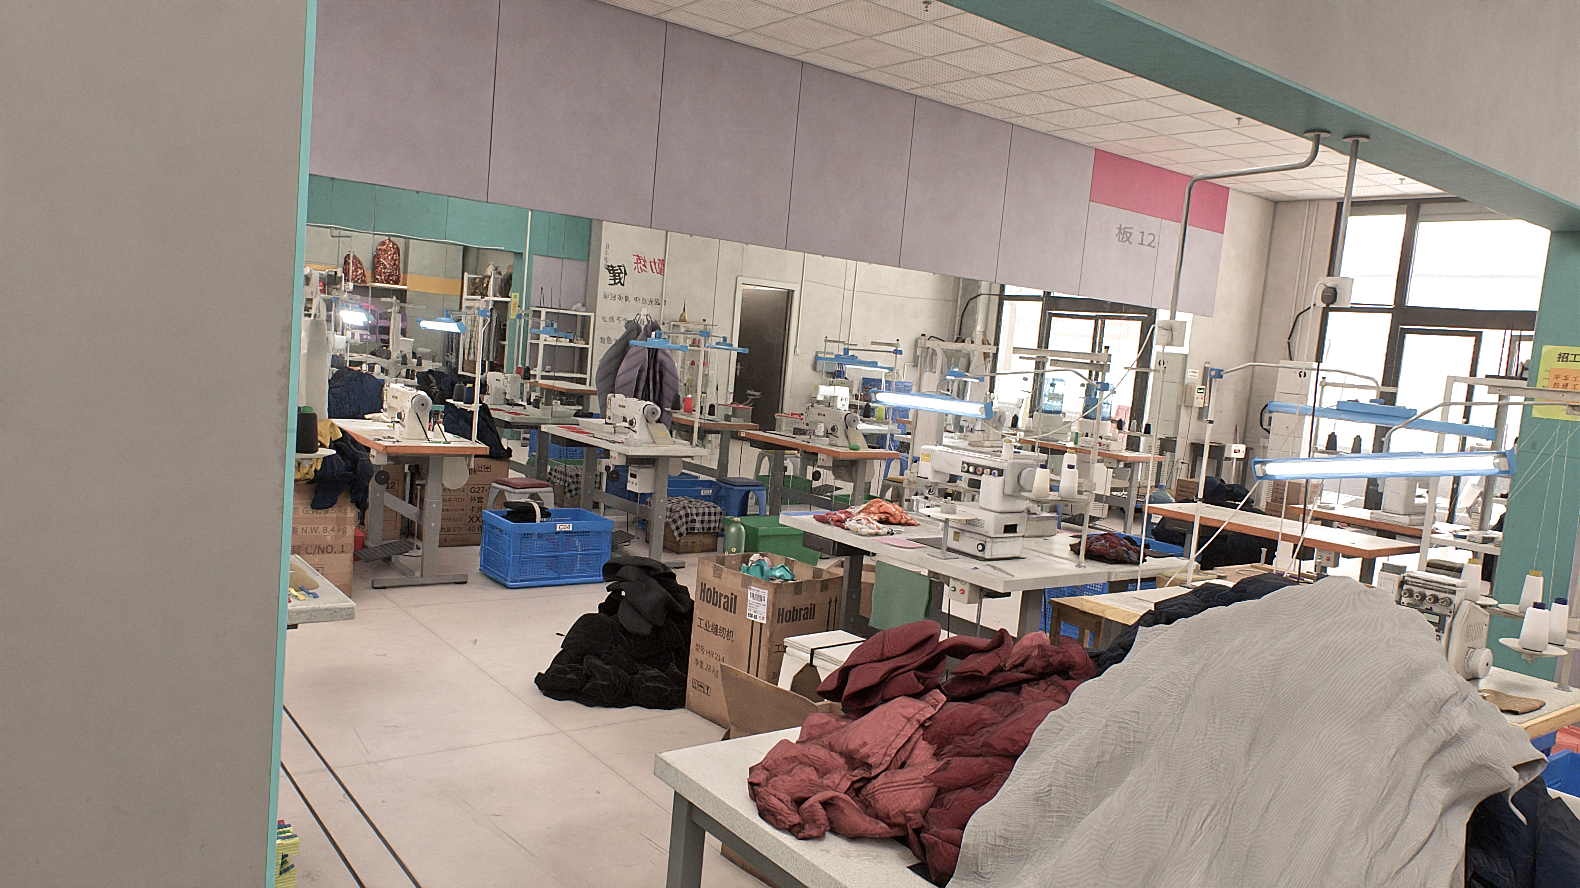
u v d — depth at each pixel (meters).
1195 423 12.347
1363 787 1.028
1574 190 3.927
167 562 1.333
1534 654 2.538
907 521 4.375
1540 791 1.238
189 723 1.372
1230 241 12.285
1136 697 1.221
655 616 4.256
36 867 1.292
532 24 7.067
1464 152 3.345
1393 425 3.188
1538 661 4.534
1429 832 1.019
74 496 1.265
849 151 8.791
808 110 8.490
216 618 1.375
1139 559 3.989
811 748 1.579
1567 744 3.940
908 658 1.624
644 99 7.624
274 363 1.376
